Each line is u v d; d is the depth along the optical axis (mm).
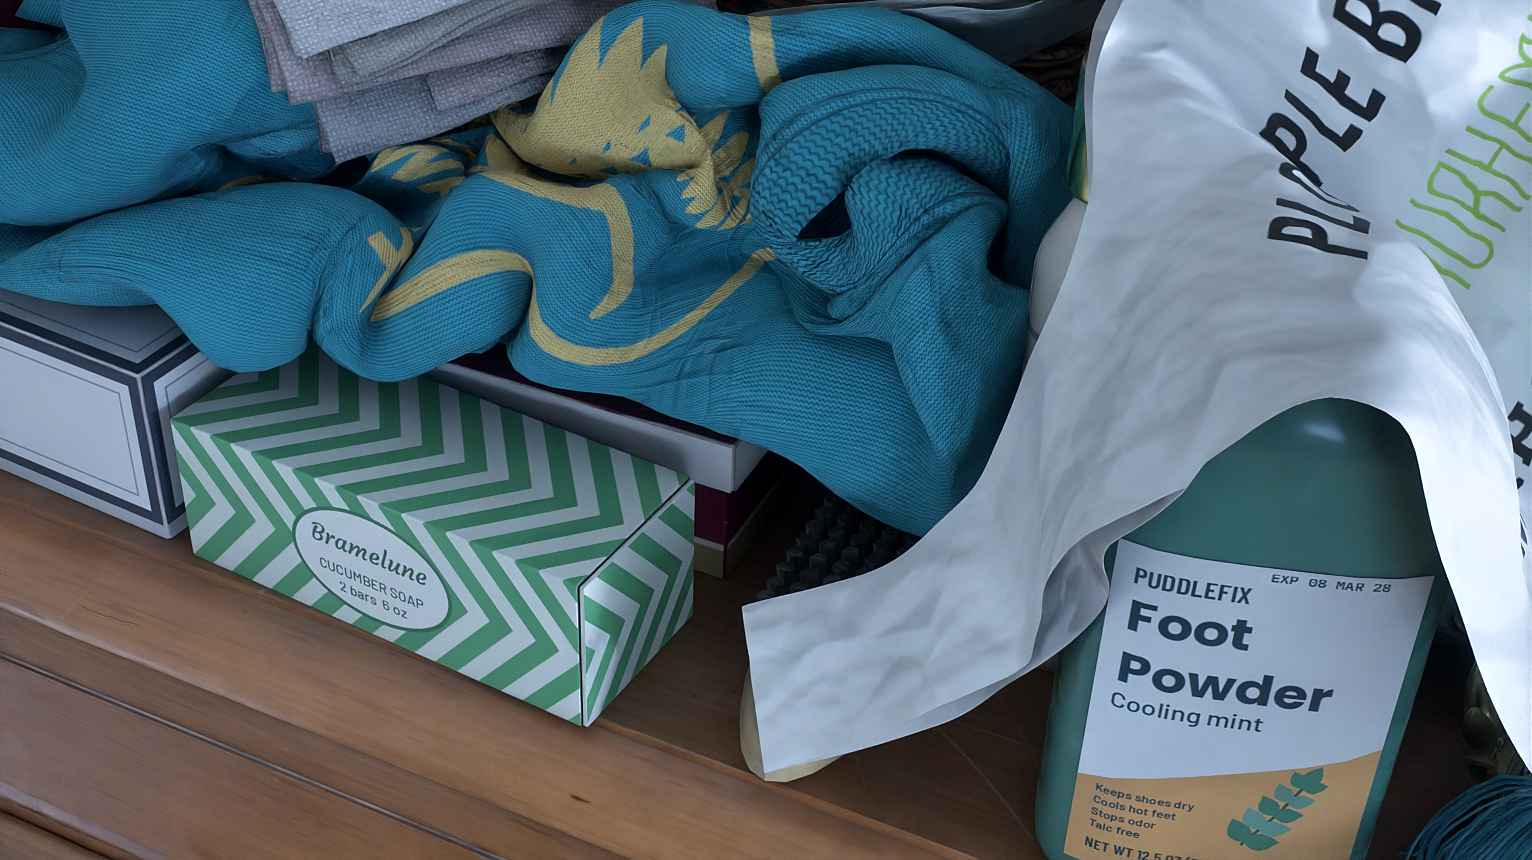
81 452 579
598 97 544
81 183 540
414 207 586
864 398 524
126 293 551
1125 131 440
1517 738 376
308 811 623
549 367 525
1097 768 462
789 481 590
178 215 544
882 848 501
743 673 548
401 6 542
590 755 527
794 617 502
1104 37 470
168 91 538
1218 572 421
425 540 522
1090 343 427
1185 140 430
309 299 537
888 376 528
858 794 511
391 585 539
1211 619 428
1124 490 395
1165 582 426
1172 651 436
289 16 536
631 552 517
